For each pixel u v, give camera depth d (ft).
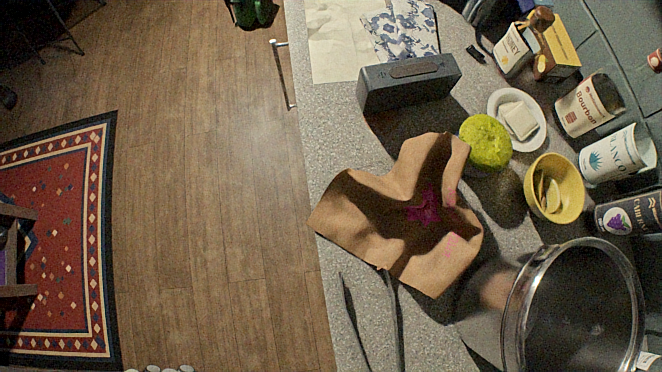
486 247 1.404
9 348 3.504
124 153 4.556
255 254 4.227
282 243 4.283
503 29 1.788
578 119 1.407
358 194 1.408
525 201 1.473
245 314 3.997
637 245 1.378
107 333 3.766
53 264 3.979
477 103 1.616
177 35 5.217
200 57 5.079
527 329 1.284
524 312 0.750
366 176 1.305
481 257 1.391
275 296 4.082
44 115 4.712
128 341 3.776
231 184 4.483
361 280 1.350
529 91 1.661
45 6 5.541
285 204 4.432
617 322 0.835
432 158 1.359
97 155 4.512
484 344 0.995
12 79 4.942
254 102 4.854
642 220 1.061
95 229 4.182
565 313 1.118
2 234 3.493
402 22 1.654
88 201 4.296
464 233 1.298
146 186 4.423
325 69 1.631
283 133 4.723
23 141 4.534
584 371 0.843
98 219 4.228
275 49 2.124
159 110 4.779
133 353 3.733
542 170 1.416
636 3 1.122
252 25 5.294
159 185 4.436
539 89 1.671
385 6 1.779
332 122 1.549
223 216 4.352
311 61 1.643
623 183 1.463
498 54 1.618
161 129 4.686
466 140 1.314
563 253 1.022
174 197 4.396
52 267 3.965
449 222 1.359
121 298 3.944
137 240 4.194
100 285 3.955
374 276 1.357
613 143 1.220
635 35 1.190
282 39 5.214
